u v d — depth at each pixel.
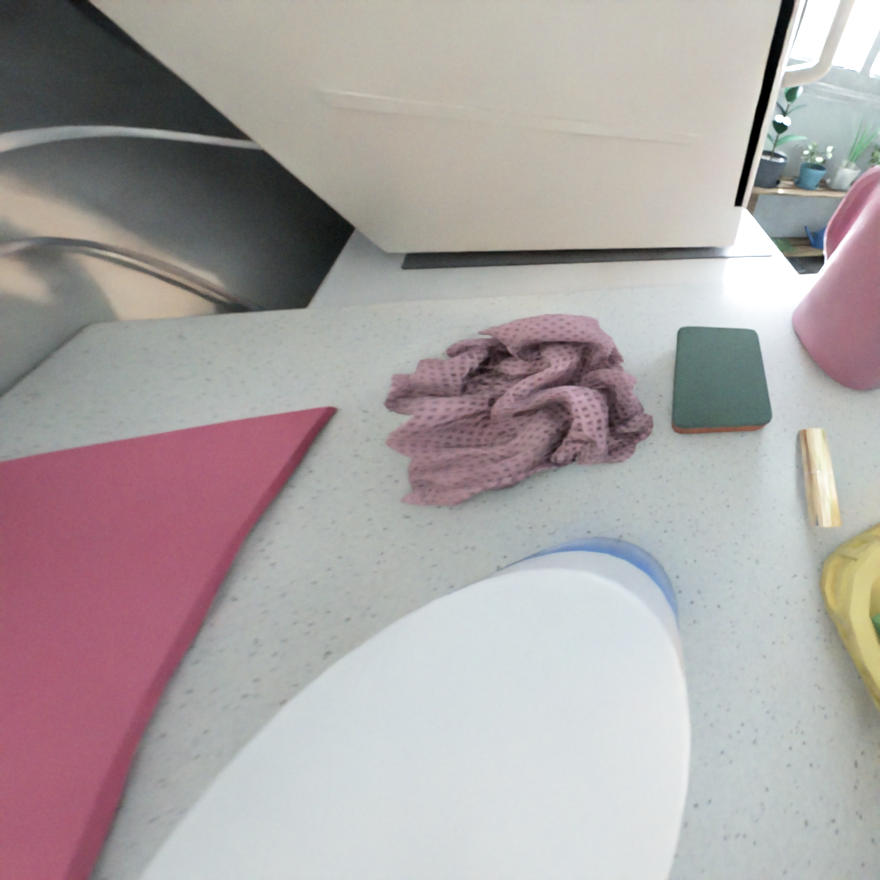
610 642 0.090
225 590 0.135
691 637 0.154
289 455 0.163
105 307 0.208
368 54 0.194
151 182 0.244
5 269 0.177
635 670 0.088
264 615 0.133
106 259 0.213
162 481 0.145
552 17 0.202
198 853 0.060
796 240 1.818
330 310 0.234
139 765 0.106
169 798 0.103
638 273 0.403
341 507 0.161
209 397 0.181
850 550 0.175
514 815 0.070
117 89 0.239
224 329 0.209
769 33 0.242
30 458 0.142
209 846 0.061
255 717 0.116
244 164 0.314
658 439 0.217
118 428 0.164
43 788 0.096
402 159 0.248
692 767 0.128
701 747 0.132
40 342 0.182
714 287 0.344
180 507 0.141
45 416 0.161
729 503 0.199
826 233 0.278
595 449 0.186
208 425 0.163
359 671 0.078
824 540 0.195
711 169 0.335
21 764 0.097
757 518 0.196
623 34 0.219
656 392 0.242
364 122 0.222
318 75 0.196
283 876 0.061
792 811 0.126
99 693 0.108
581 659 0.087
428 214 0.292
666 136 0.289
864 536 0.190
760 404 0.220
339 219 0.413
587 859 0.068
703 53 0.242
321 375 0.202
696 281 0.415
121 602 0.121
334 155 0.234
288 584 0.140
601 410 0.195
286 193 0.350
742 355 0.248
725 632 0.158
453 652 0.083
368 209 0.274
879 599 0.178
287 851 0.062
